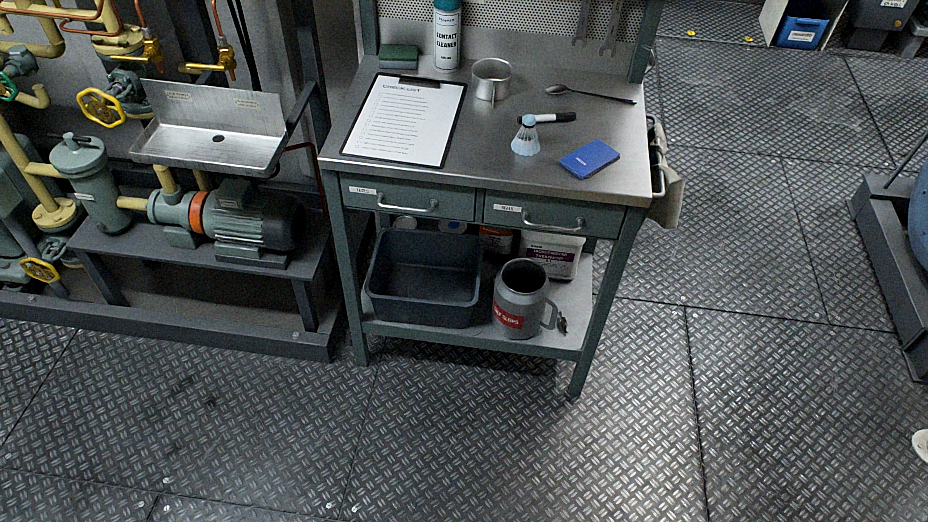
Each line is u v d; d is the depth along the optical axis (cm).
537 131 142.4
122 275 216.1
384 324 180.2
